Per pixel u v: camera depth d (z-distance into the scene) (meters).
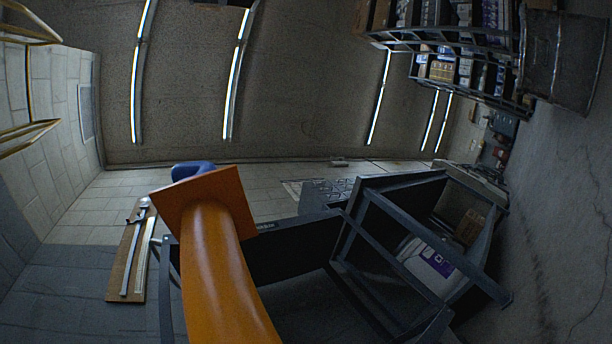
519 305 0.179
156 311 0.432
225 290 0.176
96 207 0.713
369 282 0.942
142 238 0.740
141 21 0.813
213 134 1.968
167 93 1.434
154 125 1.491
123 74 0.989
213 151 2.058
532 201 0.500
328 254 0.904
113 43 0.728
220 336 0.116
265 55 1.833
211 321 0.130
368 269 1.045
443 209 1.753
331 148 3.000
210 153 2.046
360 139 3.243
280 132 2.430
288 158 2.637
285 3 1.553
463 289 0.402
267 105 2.165
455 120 5.329
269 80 2.019
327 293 0.842
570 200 0.159
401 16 1.252
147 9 0.755
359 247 1.163
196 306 0.143
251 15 1.435
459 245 1.340
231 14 1.356
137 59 0.996
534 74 0.258
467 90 1.960
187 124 1.734
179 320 0.457
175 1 0.913
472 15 0.711
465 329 0.362
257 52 1.767
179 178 0.475
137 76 1.088
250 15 1.430
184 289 0.167
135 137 1.353
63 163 0.474
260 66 1.875
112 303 0.315
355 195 0.889
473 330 0.304
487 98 1.837
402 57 2.860
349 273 0.959
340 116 2.799
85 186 0.778
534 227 0.355
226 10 1.297
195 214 0.287
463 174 1.533
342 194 1.298
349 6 1.911
